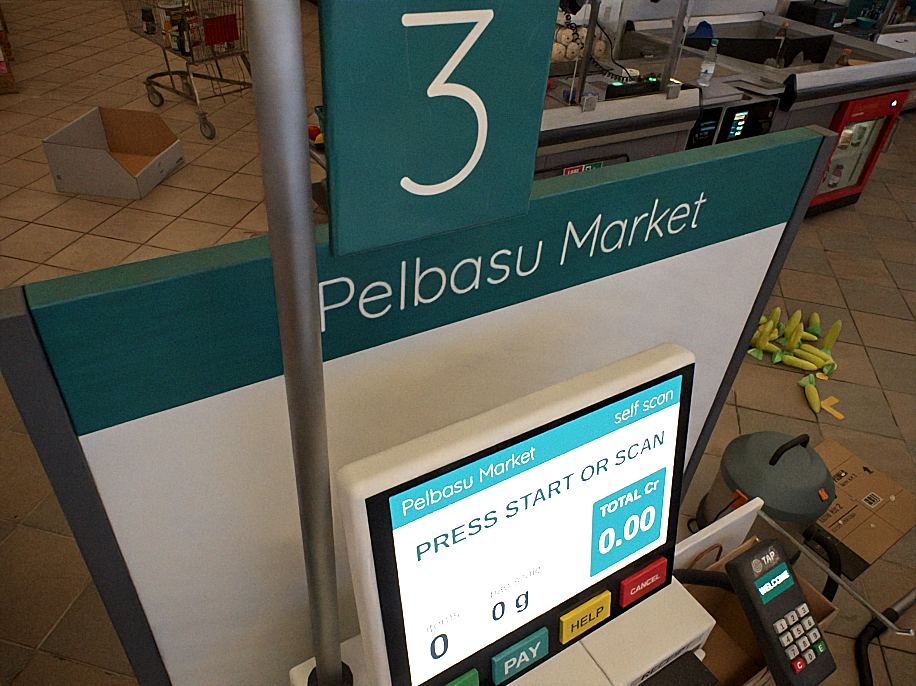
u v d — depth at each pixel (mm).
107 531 618
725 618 1349
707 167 805
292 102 358
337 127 388
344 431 724
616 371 675
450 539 597
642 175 750
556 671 805
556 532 676
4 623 1878
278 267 418
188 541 690
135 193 3881
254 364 607
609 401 650
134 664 743
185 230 3676
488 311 738
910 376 3109
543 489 642
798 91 3526
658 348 715
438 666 649
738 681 1282
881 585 2193
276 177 380
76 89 5293
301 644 916
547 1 416
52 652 1824
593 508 695
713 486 2175
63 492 570
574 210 722
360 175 414
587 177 731
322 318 619
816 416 2839
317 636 680
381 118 400
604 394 648
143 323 527
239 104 5298
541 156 2885
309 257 418
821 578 2197
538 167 2911
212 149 4567
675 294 930
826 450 2665
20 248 3409
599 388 649
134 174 4164
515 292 744
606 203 743
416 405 765
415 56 389
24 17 6836
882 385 3039
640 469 716
